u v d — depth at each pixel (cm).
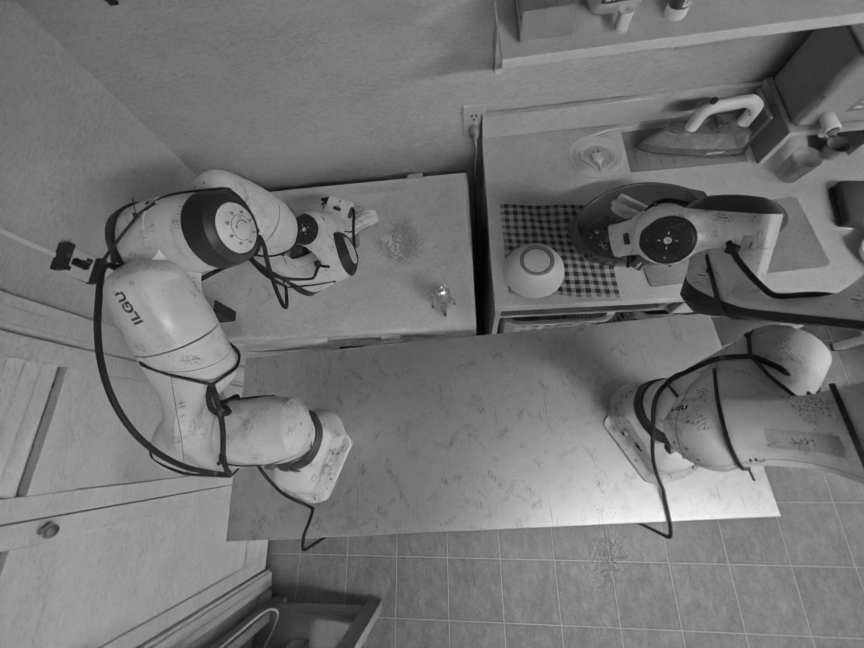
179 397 48.4
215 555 131.2
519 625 143.1
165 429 52.5
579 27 66.6
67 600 83.7
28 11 79.3
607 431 82.4
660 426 67.0
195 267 49.0
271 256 67.9
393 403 90.7
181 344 46.0
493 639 142.7
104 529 92.7
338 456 87.2
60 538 82.2
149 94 98.3
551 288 90.4
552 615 142.9
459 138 113.9
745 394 45.9
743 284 50.8
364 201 115.5
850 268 85.2
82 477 88.2
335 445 85.3
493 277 95.8
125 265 44.1
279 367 97.7
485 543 153.8
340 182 132.4
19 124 77.0
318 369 96.1
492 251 98.4
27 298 76.9
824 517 142.3
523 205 101.8
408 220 111.0
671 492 77.1
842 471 38.5
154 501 106.5
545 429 84.3
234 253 47.6
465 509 80.9
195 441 53.1
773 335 50.2
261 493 87.5
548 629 141.6
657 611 139.2
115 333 94.0
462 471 83.5
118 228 48.1
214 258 46.7
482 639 143.1
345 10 79.8
